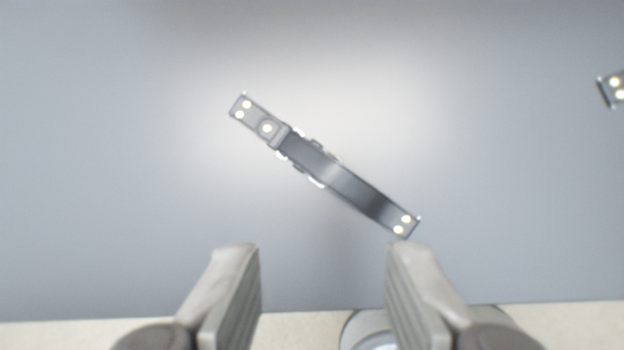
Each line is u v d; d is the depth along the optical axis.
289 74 0.287
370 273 0.276
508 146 0.268
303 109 0.285
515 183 0.267
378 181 0.277
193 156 0.293
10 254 0.308
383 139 0.277
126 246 0.297
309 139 0.284
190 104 0.295
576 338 0.951
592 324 0.948
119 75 0.302
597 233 0.260
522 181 0.266
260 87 0.289
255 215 0.287
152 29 0.300
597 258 0.259
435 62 0.275
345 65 0.282
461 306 0.080
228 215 0.289
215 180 0.291
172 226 0.294
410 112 0.276
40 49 0.310
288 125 0.278
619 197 0.259
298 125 0.285
